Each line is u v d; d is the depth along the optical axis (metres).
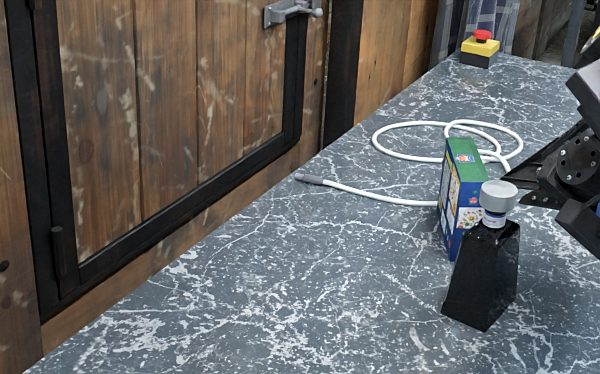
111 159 1.093
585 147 0.783
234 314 0.835
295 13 1.478
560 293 0.951
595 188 0.781
